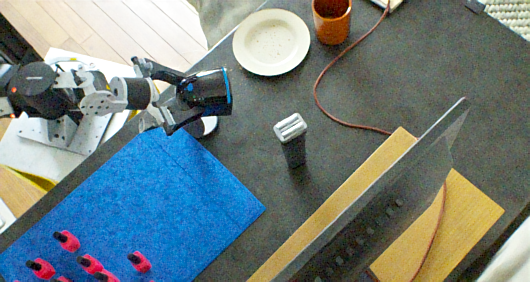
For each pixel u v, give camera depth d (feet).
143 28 7.146
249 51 3.947
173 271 3.403
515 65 3.703
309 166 3.585
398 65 3.798
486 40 3.799
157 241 3.487
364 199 1.947
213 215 3.513
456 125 2.119
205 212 3.527
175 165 3.676
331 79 3.813
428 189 2.168
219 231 3.469
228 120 3.777
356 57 3.858
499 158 3.469
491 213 3.045
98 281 3.430
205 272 3.393
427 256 2.993
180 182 3.625
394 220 2.126
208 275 3.384
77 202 3.650
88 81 2.793
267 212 3.497
